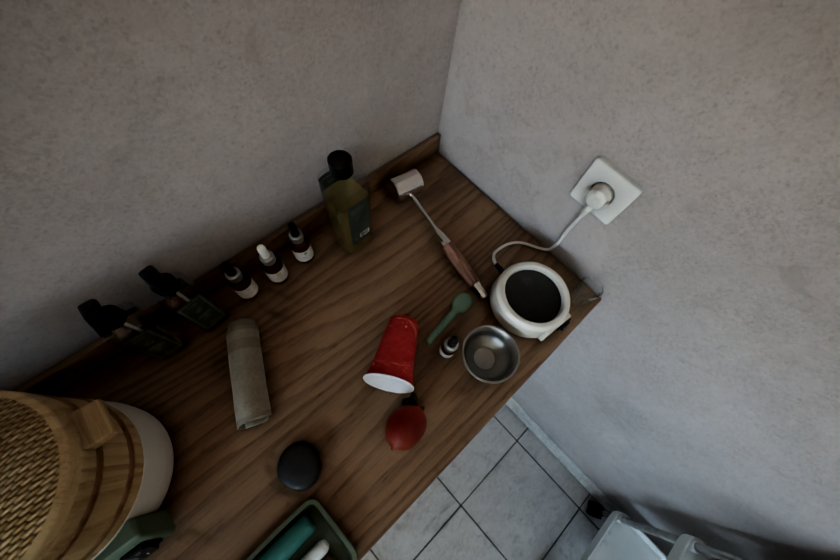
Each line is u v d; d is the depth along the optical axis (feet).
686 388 2.057
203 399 1.651
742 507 2.351
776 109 1.056
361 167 2.012
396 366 1.580
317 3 1.173
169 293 1.310
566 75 1.460
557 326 1.831
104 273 1.359
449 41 1.754
